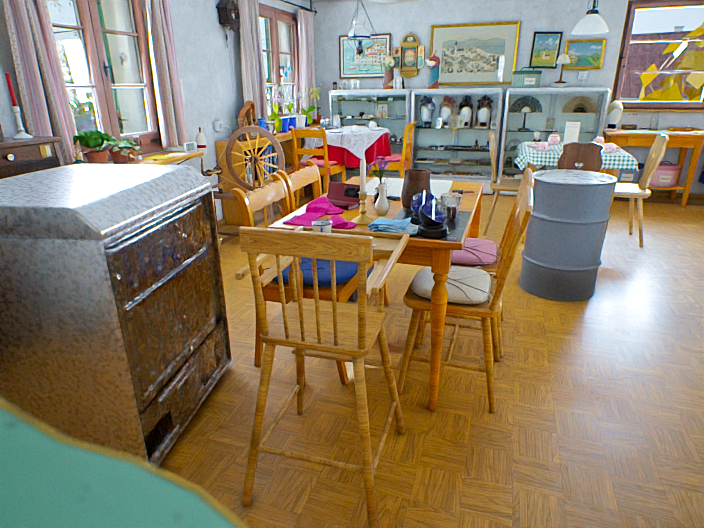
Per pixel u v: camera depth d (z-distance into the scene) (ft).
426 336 8.322
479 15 17.856
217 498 5.111
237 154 12.853
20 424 0.750
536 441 5.860
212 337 6.800
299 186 8.217
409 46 18.931
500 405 6.521
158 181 5.492
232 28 13.887
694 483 5.220
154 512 0.699
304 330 4.458
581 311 9.151
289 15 17.964
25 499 0.651
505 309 9.272
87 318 4.548
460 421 6.224
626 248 12.549
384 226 5.682
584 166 11.011
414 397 6.711
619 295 9.810
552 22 17.198
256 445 4.856
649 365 7.390
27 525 0.619
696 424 6.113
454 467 5.481
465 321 8.827
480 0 17.678
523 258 10.139
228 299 9.865
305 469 5.480
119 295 4.589
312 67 19.197
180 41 12.371
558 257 9.334
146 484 0.742
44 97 8.439
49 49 8.447
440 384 6.993
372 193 7.707
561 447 5.759
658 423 6.140
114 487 0.719
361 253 3.891
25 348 4.803
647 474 5.348
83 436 5.131
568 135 12.841
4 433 0.724
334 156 16.834
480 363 7.502
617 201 17.438
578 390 6.816
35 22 8.123
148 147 11.670
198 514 0.717
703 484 5.206
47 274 4.434
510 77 18.201
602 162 10.853
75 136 9.037
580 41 17.056
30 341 4.760
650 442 5.820
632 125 17.255
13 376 4.968
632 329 8.465
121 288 4.655
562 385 6.932
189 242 5.951
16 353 4.846
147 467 0.772
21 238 4.376
